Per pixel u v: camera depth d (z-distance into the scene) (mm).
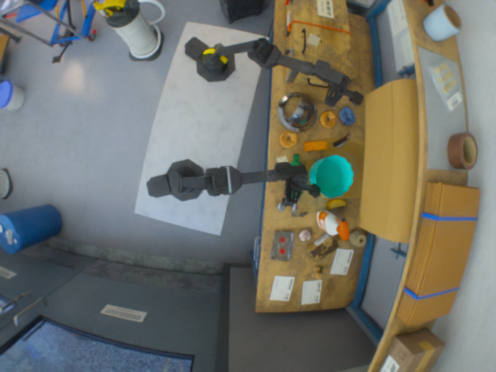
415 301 460
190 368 883
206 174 759
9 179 1842
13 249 1268
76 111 1882
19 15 1075
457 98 498
